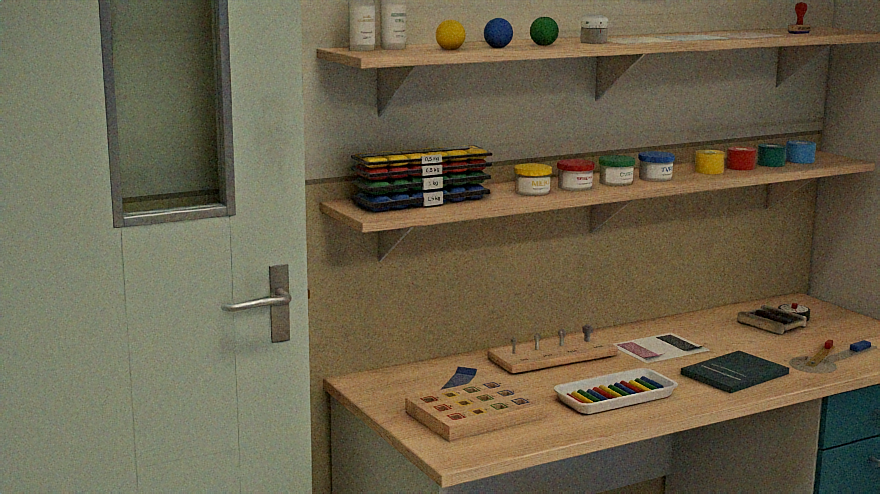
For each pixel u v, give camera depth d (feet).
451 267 9.370
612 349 9.481
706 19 10.005
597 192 9.043
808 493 9.340
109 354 7.703
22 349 7.427
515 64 9.214
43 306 7.426
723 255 10.729
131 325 7.729
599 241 10.014
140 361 7.816
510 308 9.737
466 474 7.523
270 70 7.772
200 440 8.158
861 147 10.562
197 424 8.119
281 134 7.913
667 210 10.291
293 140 7.964
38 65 7.074
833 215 10.946
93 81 7.249
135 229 7.592
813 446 9.230
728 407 8.518
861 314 10.621
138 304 7.718
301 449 8.555
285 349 8.304
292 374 8.377
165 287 7.779
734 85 10.322
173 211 7.692
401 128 8.871
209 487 8.275
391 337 9.257
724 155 9.790
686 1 9.860
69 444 7.717
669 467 10.851
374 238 8.979
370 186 8.297
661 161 9.391
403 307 9.245
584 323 10.145
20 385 7.474
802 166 10.104
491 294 9.614
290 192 8.043
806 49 10.177
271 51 7.745
